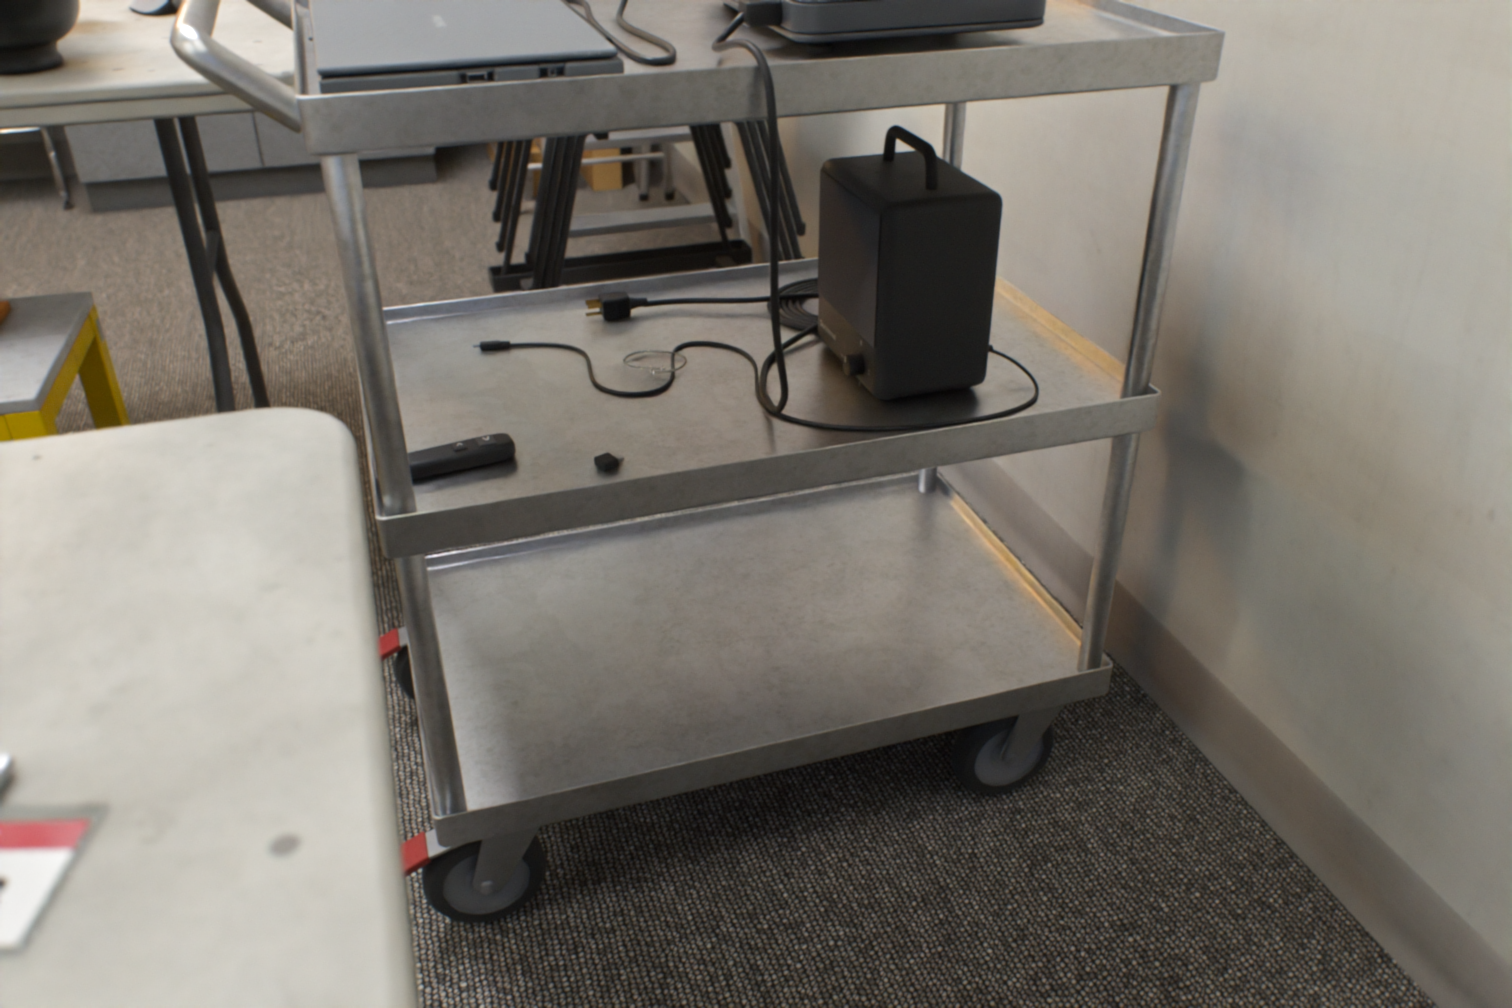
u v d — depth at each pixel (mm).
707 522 1645
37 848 407
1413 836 1225
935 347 1185
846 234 1193
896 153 1242
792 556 1575
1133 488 1596
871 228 1132
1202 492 1459
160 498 604
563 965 1257
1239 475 1389
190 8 873
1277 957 1264
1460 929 1182
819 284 1287
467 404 1208
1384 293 1147
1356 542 1233
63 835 412
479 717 1311
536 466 1102
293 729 460
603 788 1210
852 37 1007
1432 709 1174
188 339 2618
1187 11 1344
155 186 3369
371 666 495
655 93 899
